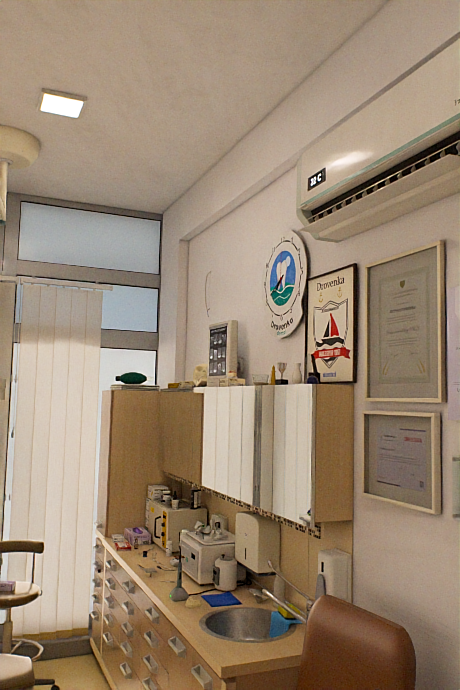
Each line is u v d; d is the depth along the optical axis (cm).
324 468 242.9
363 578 238.2
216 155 381.2
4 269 453.3
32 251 463.8
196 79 291.4
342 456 246.6
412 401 213.5
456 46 177.0
